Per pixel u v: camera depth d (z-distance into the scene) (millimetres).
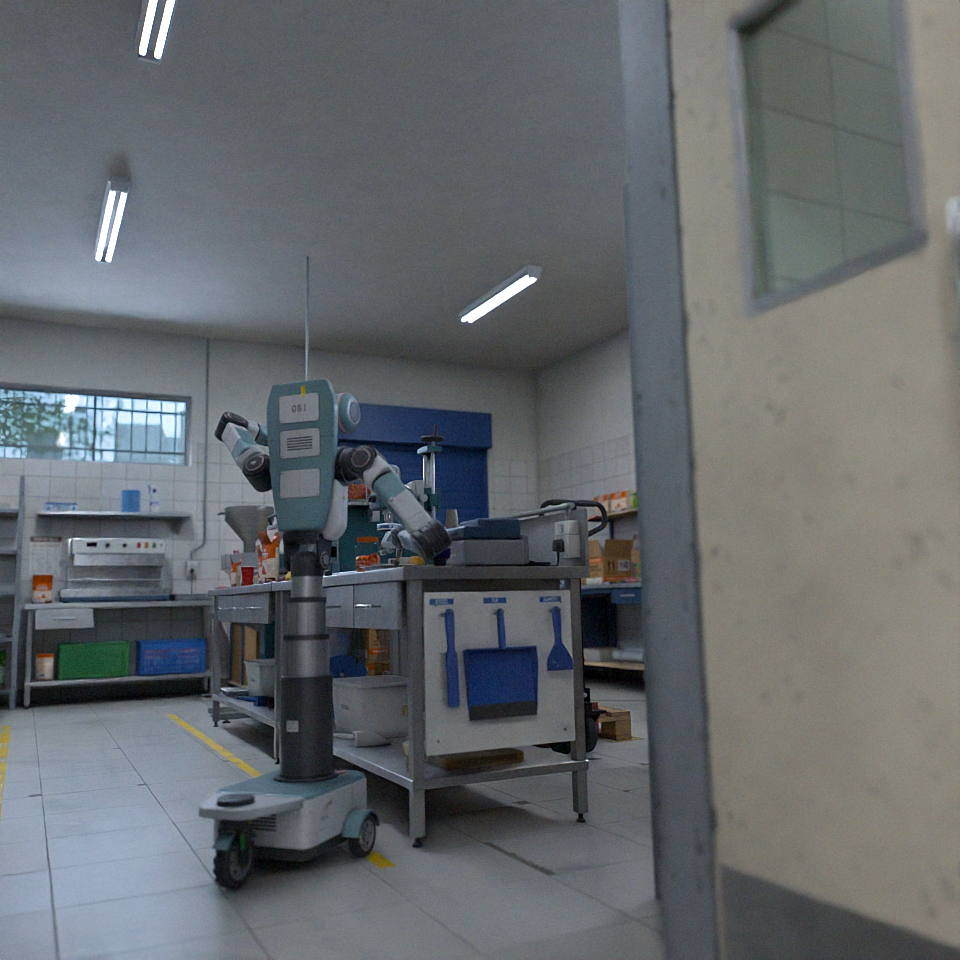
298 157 5068
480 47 4101
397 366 9269
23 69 4185
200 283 6999
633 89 1874
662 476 1738
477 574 2958
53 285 6967
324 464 2850
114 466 7936
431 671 2856
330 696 2803
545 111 4651
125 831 3072
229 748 4825
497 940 2007
